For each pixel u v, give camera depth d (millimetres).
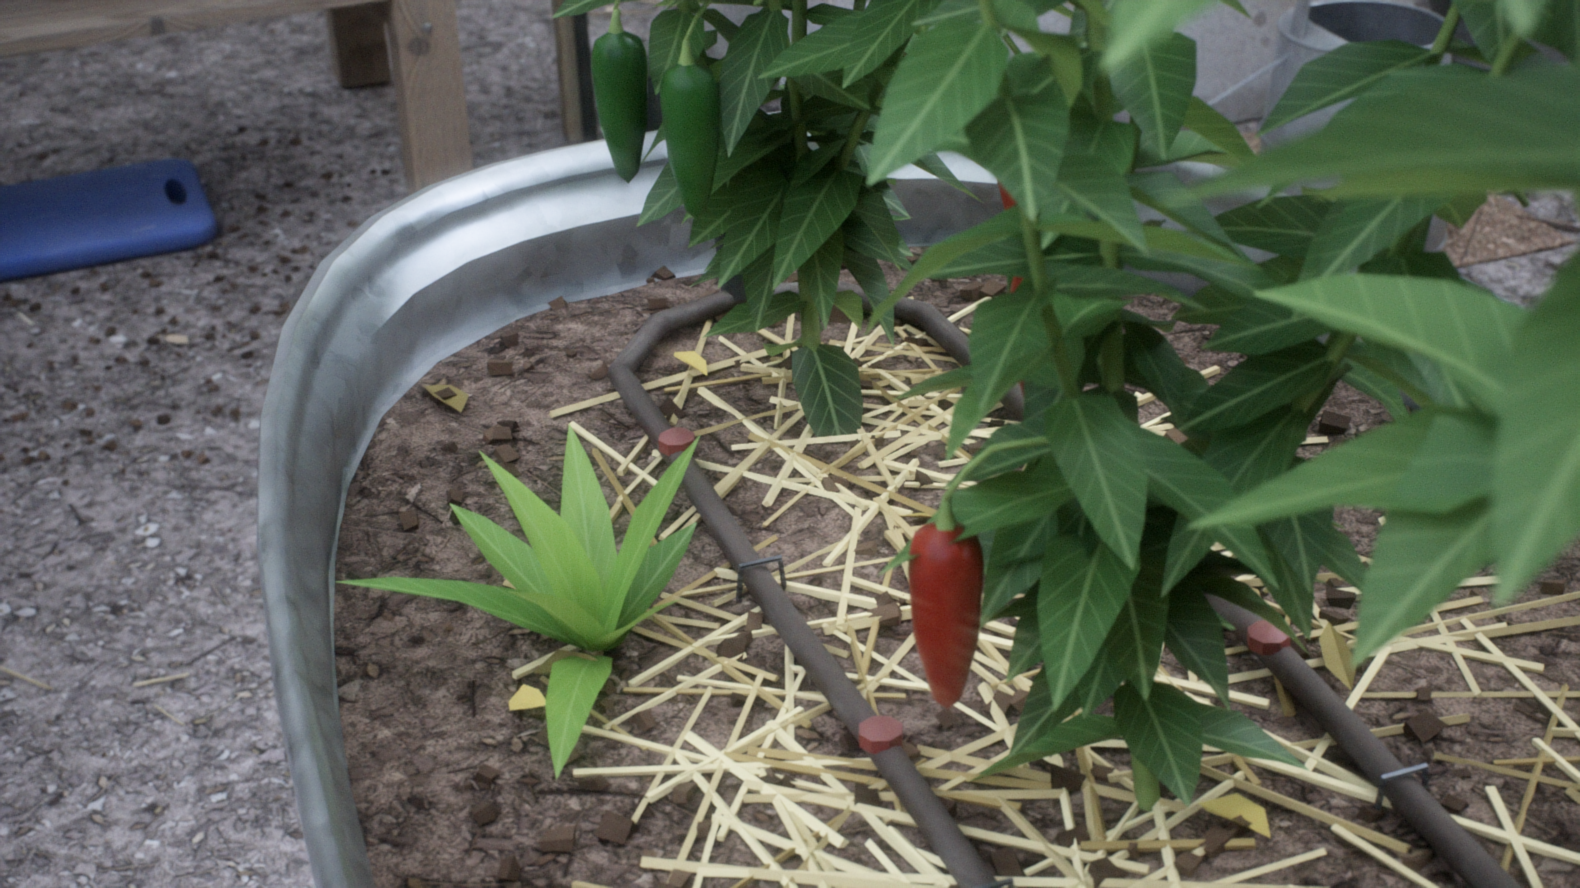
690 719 954
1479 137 390
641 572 1009
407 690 988
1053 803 898
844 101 1031
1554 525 363
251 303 2628
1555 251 2609
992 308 704
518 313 1315
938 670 791
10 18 2630
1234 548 762
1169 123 802
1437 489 524
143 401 2425
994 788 909
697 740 940
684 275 1350
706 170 1025
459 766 937
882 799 904
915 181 1358
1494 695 947
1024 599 852
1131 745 851
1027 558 829
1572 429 371
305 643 929
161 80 3307
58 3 2671
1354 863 862
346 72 3225
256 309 2600
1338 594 1012
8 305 2651
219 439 2344
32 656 2007
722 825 892
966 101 640
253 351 2519
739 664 988
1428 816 862
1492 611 998
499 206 1307
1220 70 2938
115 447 2333
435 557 1081
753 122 1103
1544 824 874
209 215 2783
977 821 892
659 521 970
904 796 888
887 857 877
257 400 2416
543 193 1320
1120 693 863
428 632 1026
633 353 1228
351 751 949
